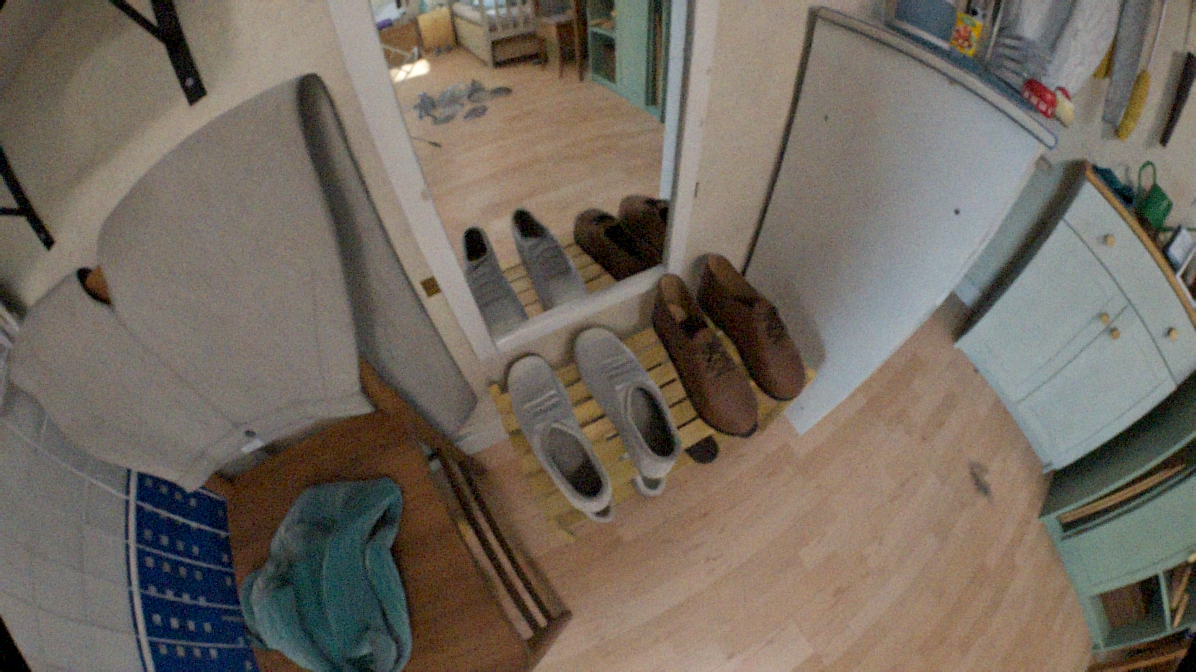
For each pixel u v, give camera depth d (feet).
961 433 2.626
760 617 1.999
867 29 1.095
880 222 1.559
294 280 0.879
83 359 0.429
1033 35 1.133
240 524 1.101
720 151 1.819
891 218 1.488
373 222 1.168
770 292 2.615
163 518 0.842
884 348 1.798
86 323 0.413
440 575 1.113
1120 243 1.017
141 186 0.456
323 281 0.928
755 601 2.080
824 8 1.218
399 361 1.644
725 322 2.285
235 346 0.903
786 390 1.962
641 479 2.382
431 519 1.246
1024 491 2.064
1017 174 0.801
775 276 2.499
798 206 2.048
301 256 0.852
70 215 0.343
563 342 2.404
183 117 0.554
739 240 2.540
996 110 0.775
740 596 2.118
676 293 2.316
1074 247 1.518
